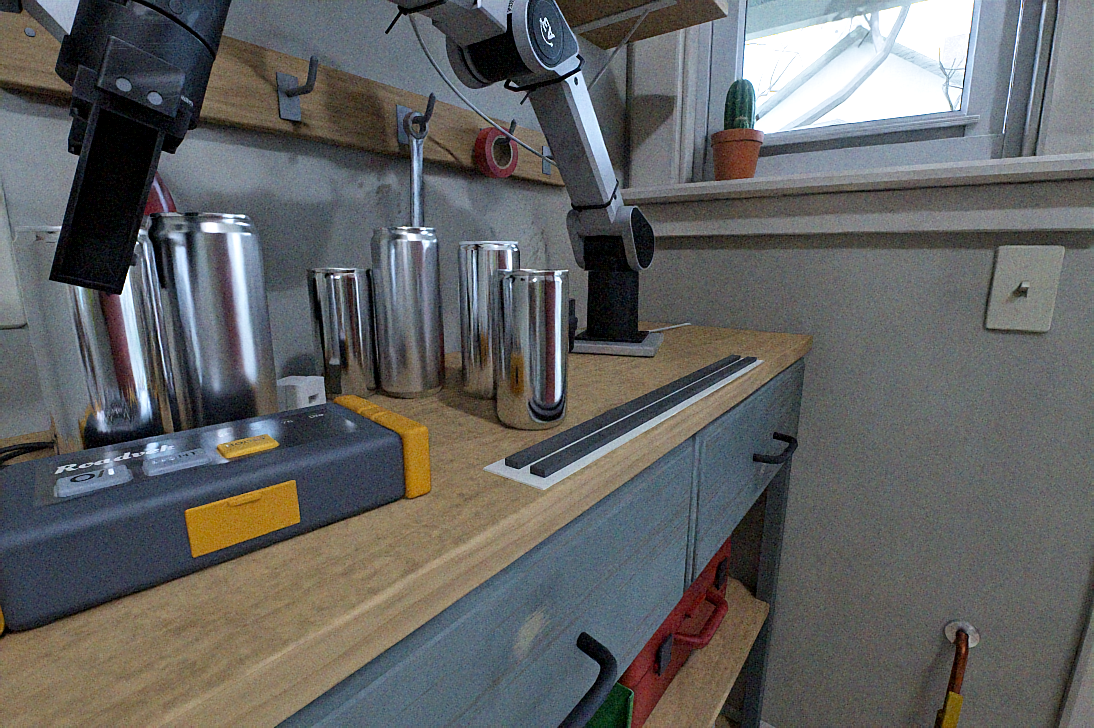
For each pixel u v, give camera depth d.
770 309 0.865
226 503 0.193
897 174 0.691
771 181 0.789
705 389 0.467
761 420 0.606
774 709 0.981
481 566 0.223
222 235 0.278
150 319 0.246
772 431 0.662
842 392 0.819
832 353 0.818
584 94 0.522
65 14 0.214
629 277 0.651
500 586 0.244
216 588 0.183
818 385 0.839
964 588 0.759
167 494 0.182
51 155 0.351
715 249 0.904
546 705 0.286
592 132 0.544
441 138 0.604
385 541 0.216
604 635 0.335
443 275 0.657
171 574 0.185
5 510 0.166
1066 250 0.631
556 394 0.354
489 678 0.240
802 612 0.917
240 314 0.291
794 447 0.620
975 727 0.777
